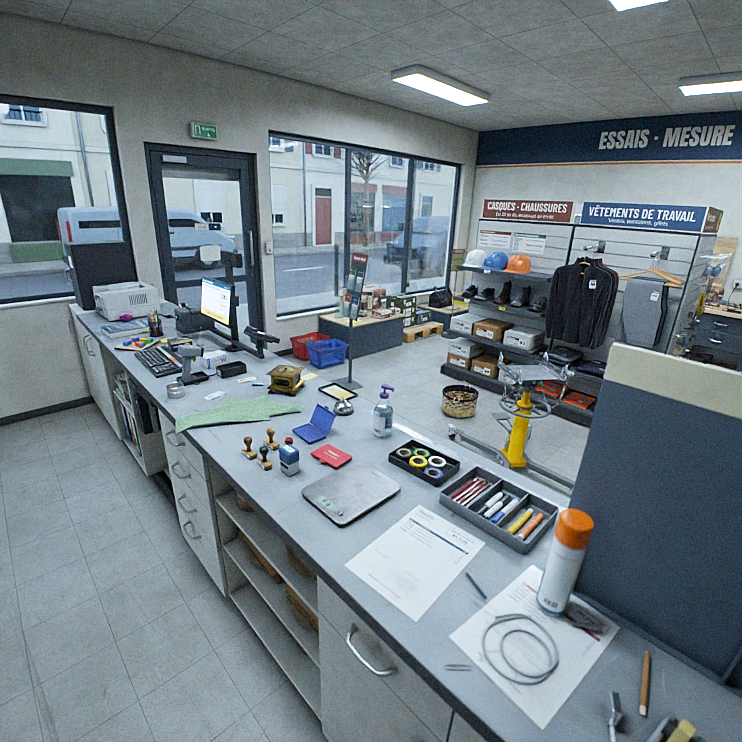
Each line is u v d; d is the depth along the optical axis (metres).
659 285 2.885
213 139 3.628
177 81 3.317
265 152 4.039
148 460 2.492
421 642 0.770
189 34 2.933
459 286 7.118
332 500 1.124
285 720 1.389
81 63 2.847
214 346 2.363
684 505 0.689
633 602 0.794
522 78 3.693
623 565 0.794
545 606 0.827
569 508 0.854
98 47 2.884
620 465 0.756
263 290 4.507
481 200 6.532
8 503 2.338
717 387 0.617
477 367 4.217
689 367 0.640
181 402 1.682
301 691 1.389
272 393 1.796
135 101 3.158
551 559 0.797
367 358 4.937
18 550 2.019
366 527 1.056
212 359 2.030
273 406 1.660
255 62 3.536
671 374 0.661
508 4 2.362
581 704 0.666
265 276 4.456
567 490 2.672
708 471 0.651
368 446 1.421
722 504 0.646
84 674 1.486
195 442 1.421
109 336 2.444
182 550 2.093
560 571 0.783
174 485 1.924
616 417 0.742
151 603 1.795
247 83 3.713
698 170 4.465
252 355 2.242
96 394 3.266
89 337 2.835
